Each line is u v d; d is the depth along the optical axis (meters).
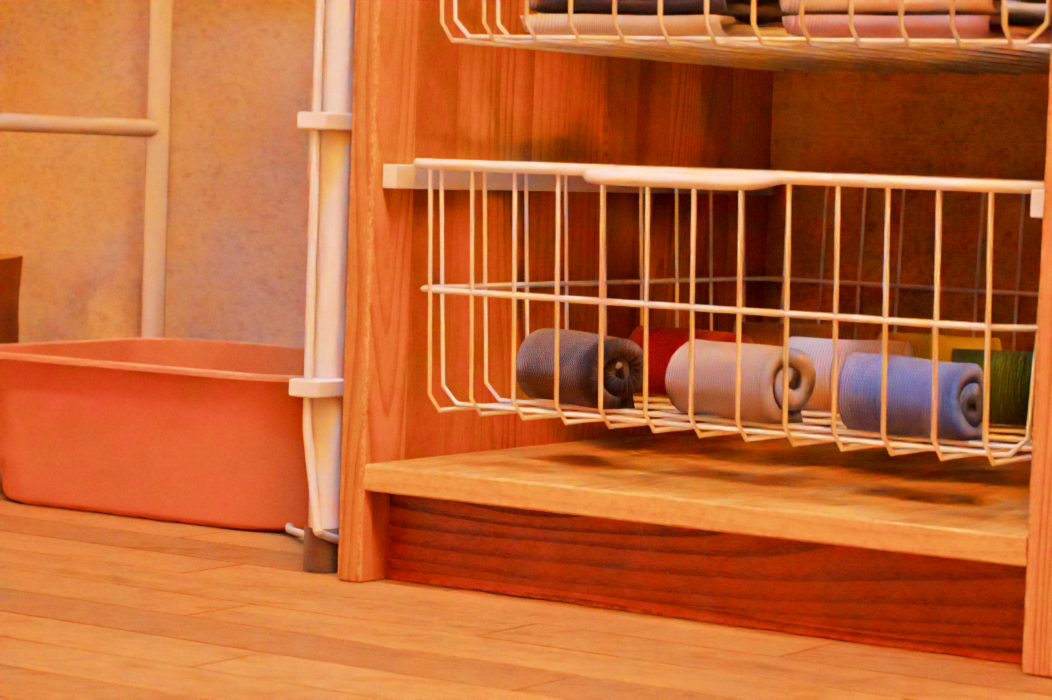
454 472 1.954
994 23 1.803
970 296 2.322
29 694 1.553
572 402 2.003
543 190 2.124
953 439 1.849
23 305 2.915
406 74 1.998
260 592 1.937
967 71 2.237
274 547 2.156
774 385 1.912
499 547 1.965
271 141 2.736
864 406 1.872
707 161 2.334
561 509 1.900
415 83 2.007
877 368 1.873
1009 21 1.827
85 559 2.060
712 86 2.333
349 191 2.029
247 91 2.750
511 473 1.960
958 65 2.073
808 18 1.858
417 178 1.996
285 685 1.607
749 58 2.099
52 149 2.887
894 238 2.357
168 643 1.728
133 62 2.826
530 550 1.951
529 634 1.806
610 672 1.684
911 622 1.798
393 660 1.698
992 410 1.961
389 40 1.980
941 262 2.335
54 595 1.893
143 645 1.718
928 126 2.338
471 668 1.681
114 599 1.885
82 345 2.488
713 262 2.352
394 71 1.987
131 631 1.767
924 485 1.978
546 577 1.945
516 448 2.128
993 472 2.080
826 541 1.795
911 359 1.873
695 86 2.312
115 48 2.838
